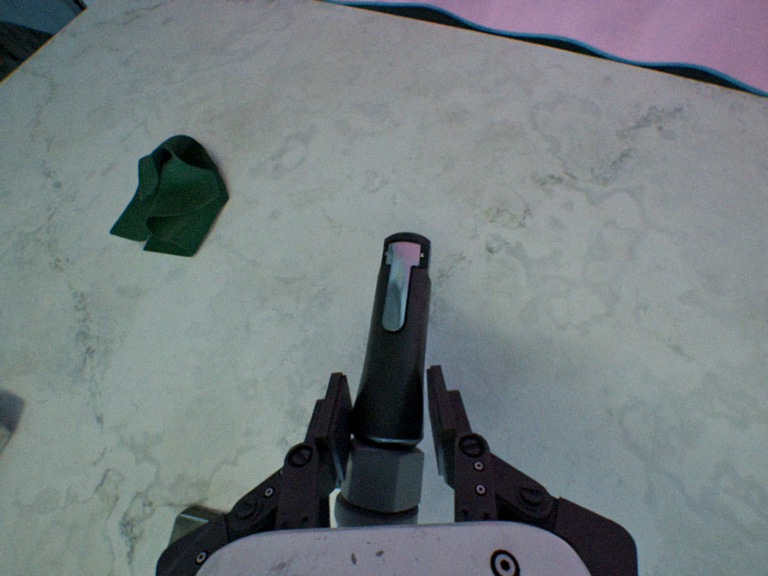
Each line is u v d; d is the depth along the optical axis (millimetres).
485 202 291
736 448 204
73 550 225
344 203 308
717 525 191
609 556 76
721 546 187
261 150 345
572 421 221
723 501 195
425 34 386
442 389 126
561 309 249
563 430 219
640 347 233
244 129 360
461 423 119
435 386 128
